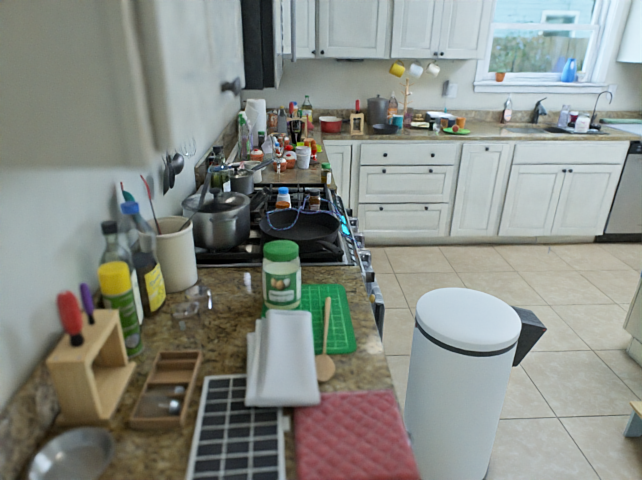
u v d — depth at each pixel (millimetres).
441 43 3274
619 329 2619
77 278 913
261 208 1809
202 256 1328
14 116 405
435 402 1514
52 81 395
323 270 1314
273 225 1510
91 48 386
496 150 3292
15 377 709
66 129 412
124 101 402
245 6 1051
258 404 783
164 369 906
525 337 1510
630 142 3425
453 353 1407
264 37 1083
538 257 3489
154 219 1183
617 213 3562
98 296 972
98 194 1014
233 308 1122
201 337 1011
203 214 1307
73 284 896
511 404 2062
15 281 711
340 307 1126
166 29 424
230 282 1242
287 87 3653
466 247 3642
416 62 3629
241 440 742
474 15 3210
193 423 784
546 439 1882
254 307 1127
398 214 3463
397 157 3270
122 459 715
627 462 1784
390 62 3618
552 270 3291
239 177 1784
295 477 690
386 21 3211
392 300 2879
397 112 3766
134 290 974
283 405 789
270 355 859
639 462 1784
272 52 1098
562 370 2282
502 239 3708
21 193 729
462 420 1498
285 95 3678
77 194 917
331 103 3725
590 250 3621
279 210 1550
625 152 3375
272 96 3675
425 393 1537
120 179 1143
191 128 523
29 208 751
